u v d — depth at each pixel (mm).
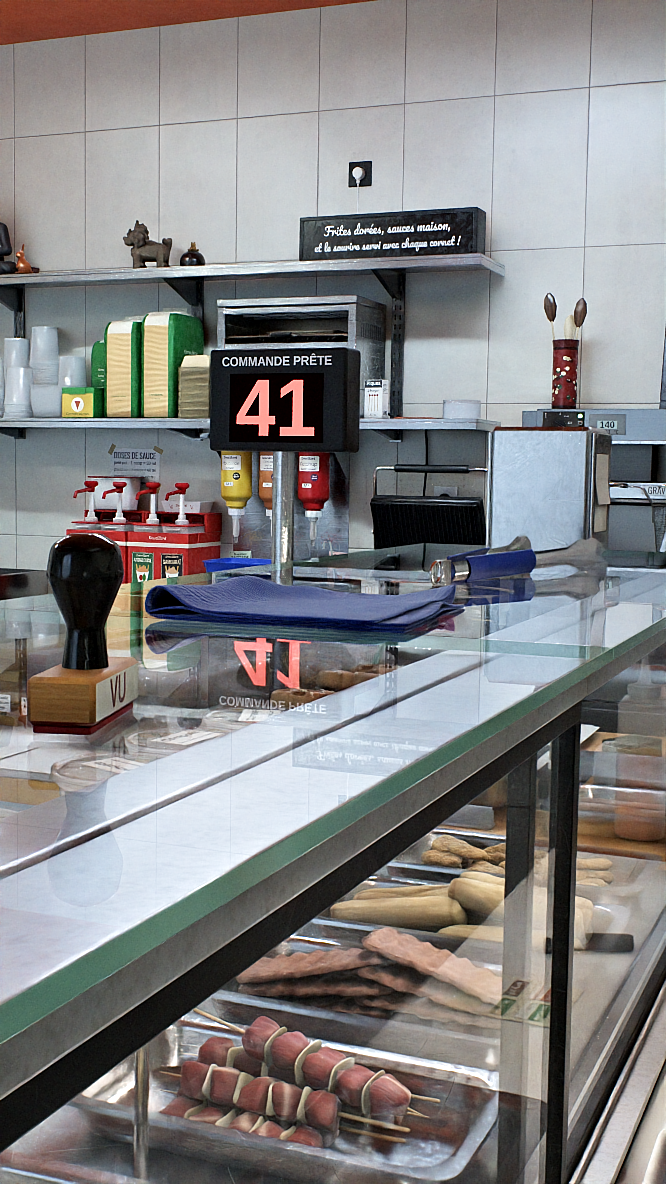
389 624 840
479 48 4567
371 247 4557
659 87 4362
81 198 5175
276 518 2056
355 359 2011
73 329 5232
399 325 4746
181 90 4986
